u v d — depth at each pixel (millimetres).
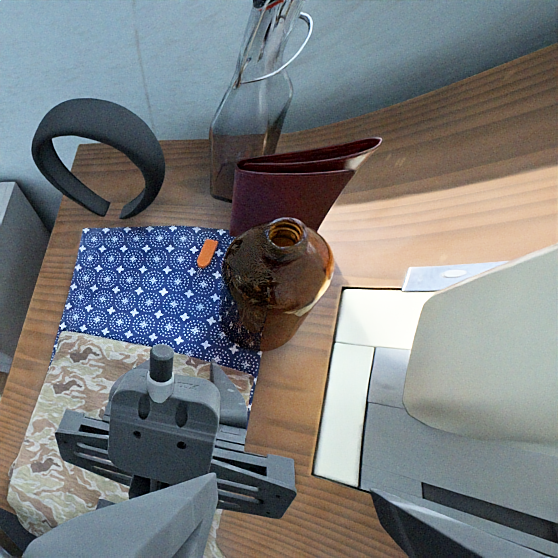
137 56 451
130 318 443
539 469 301
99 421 280
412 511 90
